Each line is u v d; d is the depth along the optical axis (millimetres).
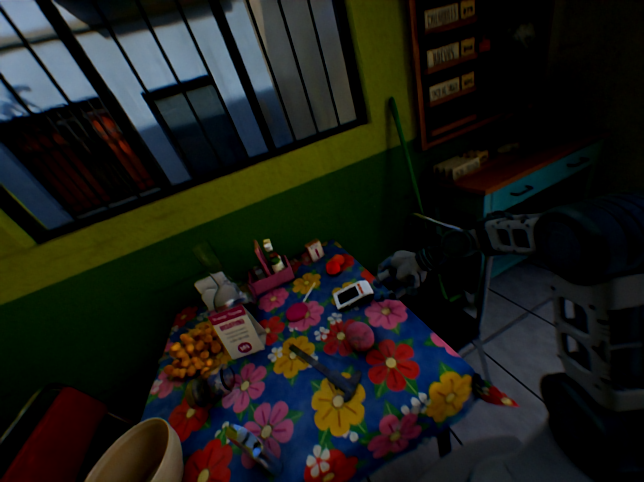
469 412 1011
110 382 1135
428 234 905
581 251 250
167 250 1006
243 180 1012
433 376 497
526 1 1145
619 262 231
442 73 1128
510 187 1092
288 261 1063
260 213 1090
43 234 883
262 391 583
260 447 398
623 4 1097
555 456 356
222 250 1091
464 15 1031
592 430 287
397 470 923
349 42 1010
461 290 1441
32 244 866
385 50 1022
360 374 544
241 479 443
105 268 949
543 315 1272
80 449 706
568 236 261
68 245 878
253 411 547
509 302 1397
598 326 263
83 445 718
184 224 993
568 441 337
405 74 1092
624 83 1191
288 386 574
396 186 1305
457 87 1149
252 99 961
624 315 255
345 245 1330
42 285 896
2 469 1104
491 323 1320
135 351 1122
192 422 568
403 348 570
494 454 431
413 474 901
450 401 496
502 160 1264
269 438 488
